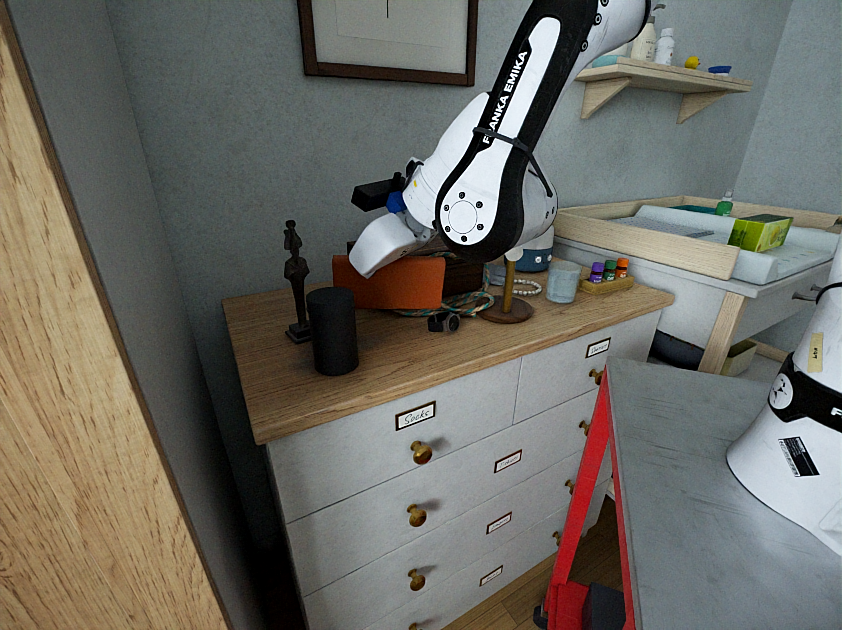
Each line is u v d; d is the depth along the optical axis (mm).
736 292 804
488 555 898
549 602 878
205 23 663
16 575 289
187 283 804
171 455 340
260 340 658
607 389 617
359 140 870
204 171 745
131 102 654
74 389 257
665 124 1380
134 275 363
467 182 375
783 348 1766
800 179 1594
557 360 734
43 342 239
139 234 442
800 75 1524
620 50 998
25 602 300
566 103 1122
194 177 741
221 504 614
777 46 1556
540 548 1036
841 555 336
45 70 230
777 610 297
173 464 339
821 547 344
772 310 925
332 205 895
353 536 631
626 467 435
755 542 350
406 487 651
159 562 339
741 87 1244
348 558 646
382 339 661
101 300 248
